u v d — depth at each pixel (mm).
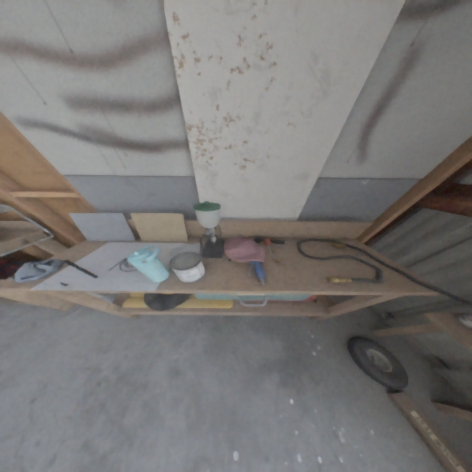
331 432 573
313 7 290
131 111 437
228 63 346
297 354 814
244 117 423
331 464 511
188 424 588
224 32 313
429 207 671
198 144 478
